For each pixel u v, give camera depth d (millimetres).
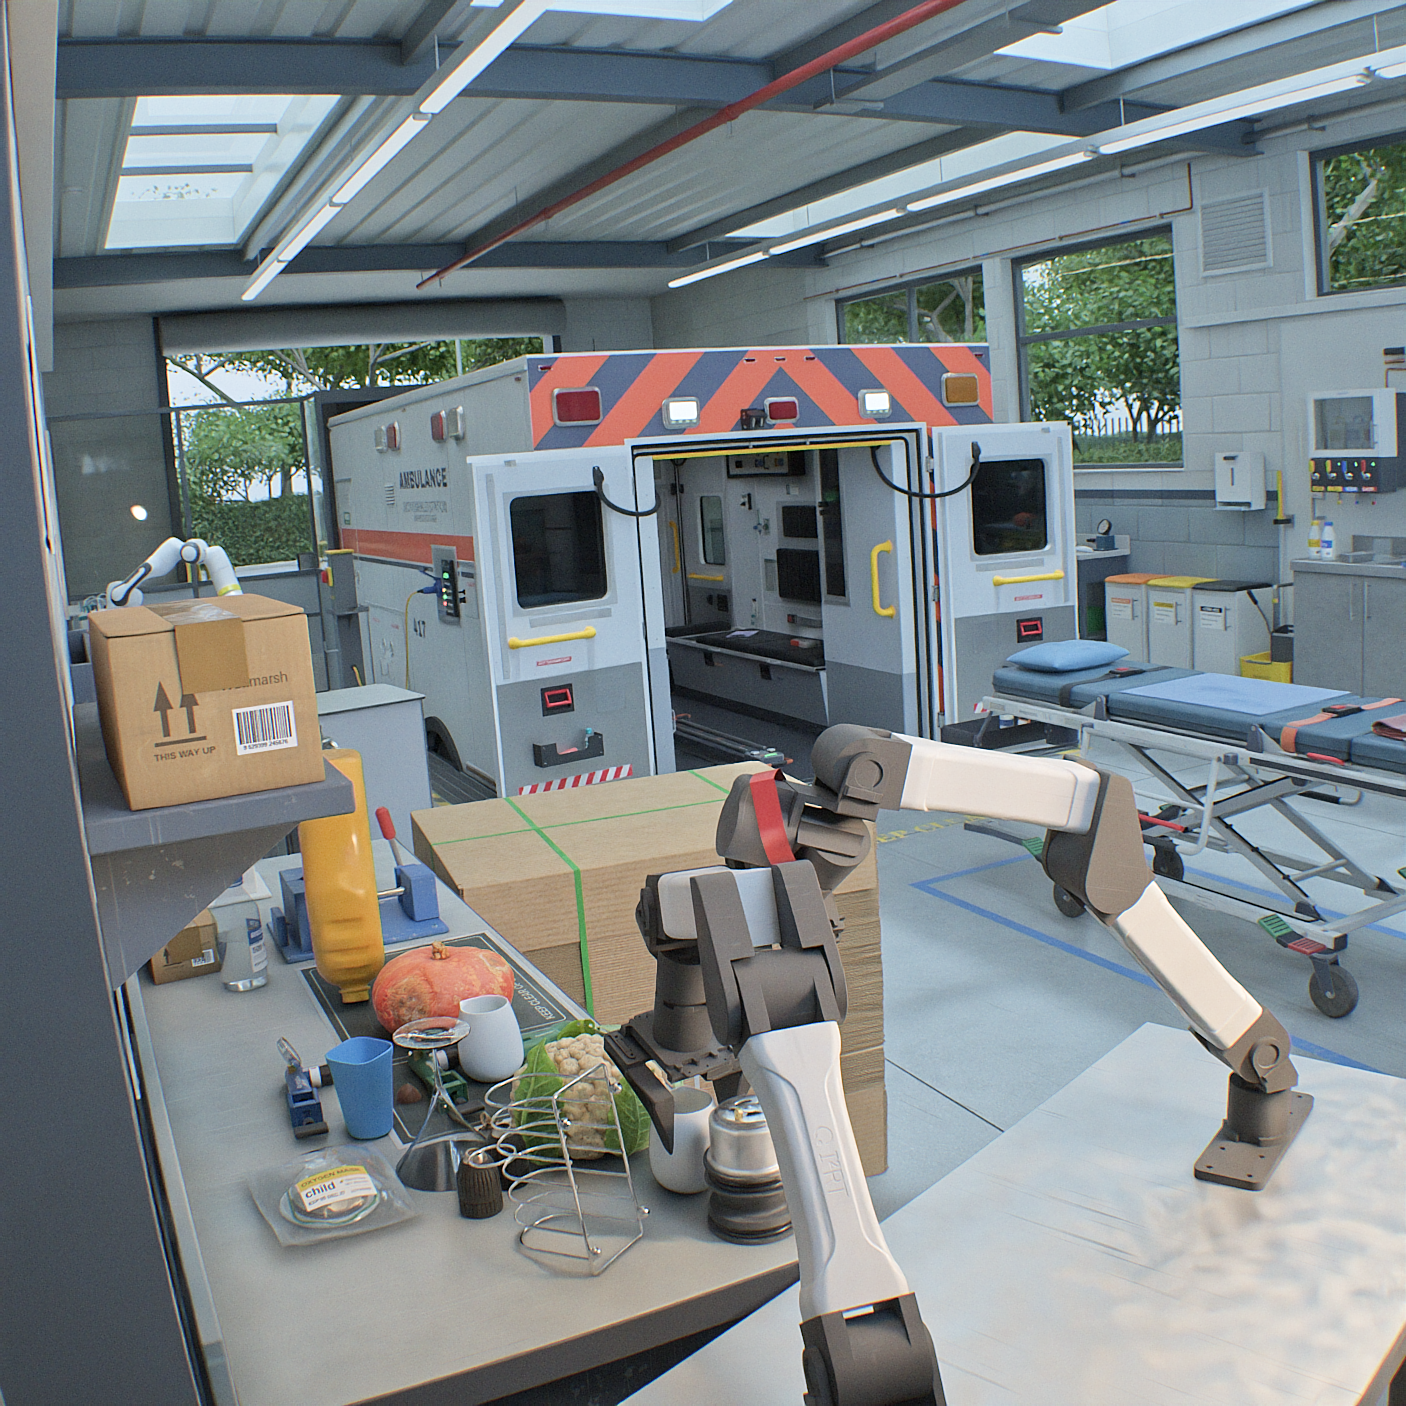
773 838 1102
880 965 2895
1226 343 7698
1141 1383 944
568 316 14322
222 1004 1856
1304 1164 1221
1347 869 3849
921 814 5908
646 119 6740
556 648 5706
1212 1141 1269
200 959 1968
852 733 1127
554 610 5679
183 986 1932
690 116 6564
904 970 4159
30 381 1436
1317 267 7121
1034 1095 3269
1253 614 7575
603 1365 1182
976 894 4807
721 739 7215
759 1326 1066
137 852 993
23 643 655
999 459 6624
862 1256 855
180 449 9694
